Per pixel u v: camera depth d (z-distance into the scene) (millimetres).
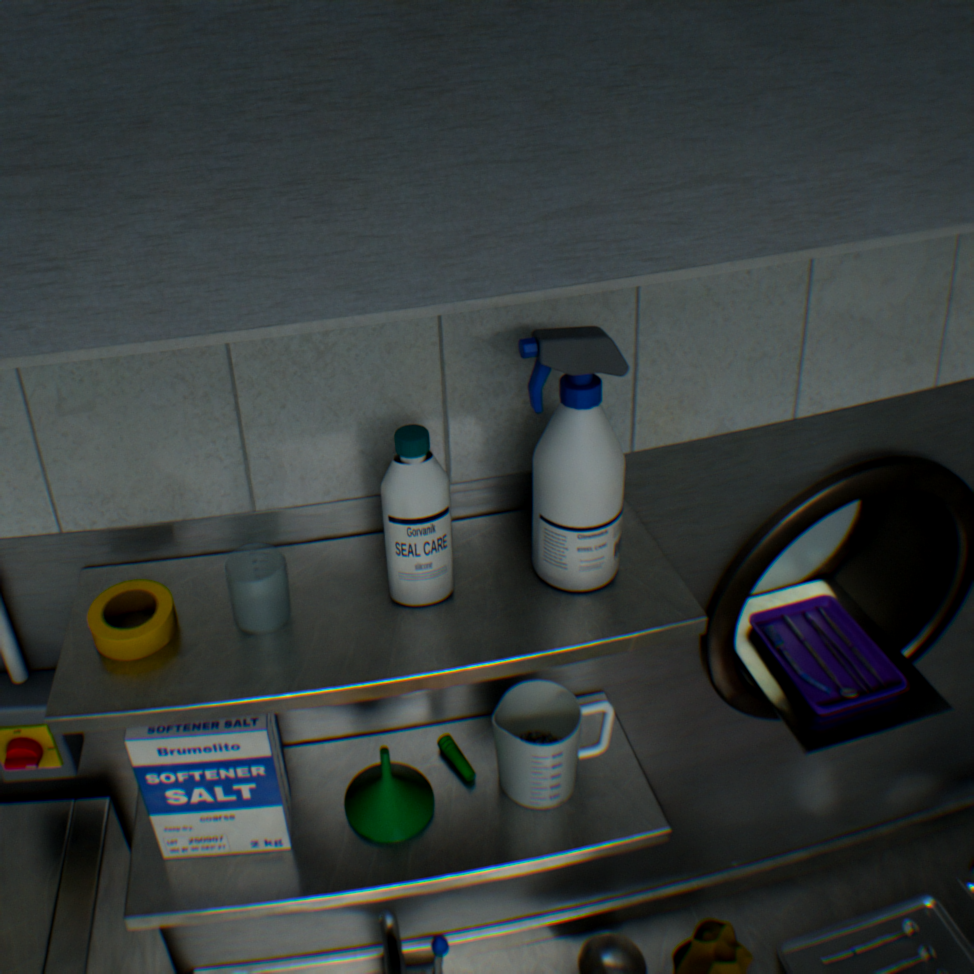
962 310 824
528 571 744
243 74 689
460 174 729
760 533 875
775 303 796
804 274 790
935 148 764
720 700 963
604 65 712
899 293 809
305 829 801
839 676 939
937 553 957
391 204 732
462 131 718
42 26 663
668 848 1054
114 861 848
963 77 744
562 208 747
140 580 753
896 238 785
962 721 1047
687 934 1045
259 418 781
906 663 937
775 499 871
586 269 766
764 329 804
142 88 685
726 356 808
